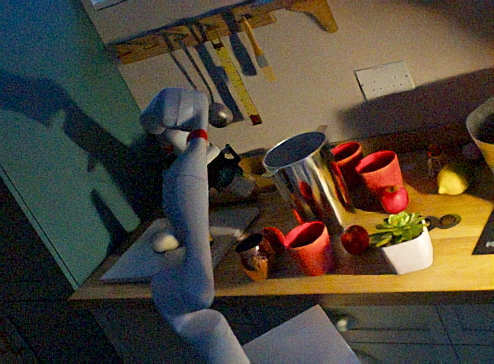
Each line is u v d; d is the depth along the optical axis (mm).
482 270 1649
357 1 2087
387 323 1856
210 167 2219
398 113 2221
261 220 2283
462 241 1768
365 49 2156
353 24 2131
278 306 1933
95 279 2423
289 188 1975
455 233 1807
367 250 1904
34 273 2491
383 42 2118
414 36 2065
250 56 2356
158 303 1527
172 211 1603
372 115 2267
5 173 2280
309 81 2305
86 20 2563
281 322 2042
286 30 2244
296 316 1841
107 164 2566
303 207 1992
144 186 2679
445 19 1998
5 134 2289
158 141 2753
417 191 2043
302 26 2211
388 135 2257
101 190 2536
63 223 2410
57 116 2435
